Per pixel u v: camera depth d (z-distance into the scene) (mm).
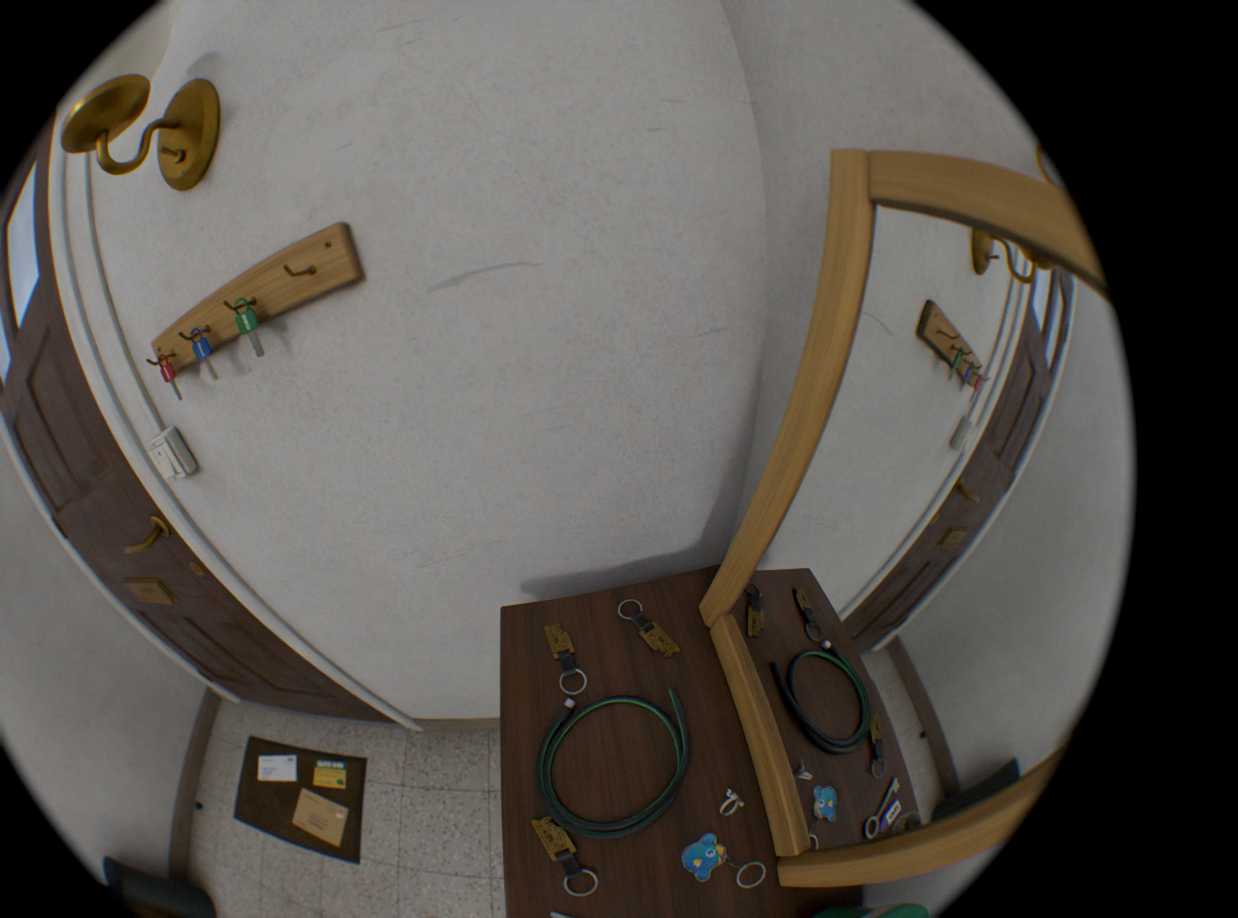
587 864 190
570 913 148
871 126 85
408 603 551
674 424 379
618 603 422
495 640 632
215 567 473
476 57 161
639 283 290
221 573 482
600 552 495
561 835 216
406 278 276
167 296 235
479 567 500
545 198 245
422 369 328
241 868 429
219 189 188
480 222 254
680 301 300
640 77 174
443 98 184
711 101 182
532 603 446
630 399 359
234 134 157
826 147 134
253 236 227
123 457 346
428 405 351
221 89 115
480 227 256
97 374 243
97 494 384
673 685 323
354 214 236
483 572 507
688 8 115
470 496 422
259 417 340
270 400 330
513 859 202
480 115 197
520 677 366
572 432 379
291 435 357
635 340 322
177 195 173
